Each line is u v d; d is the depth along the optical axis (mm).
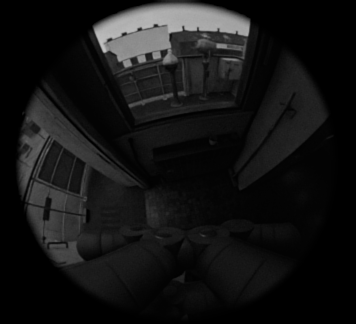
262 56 369
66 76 300
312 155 1446
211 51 1449
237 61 1661
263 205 1253
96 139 602
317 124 281
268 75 479
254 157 965
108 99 517
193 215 1348
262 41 284
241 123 904
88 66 316
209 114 771
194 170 1289
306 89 273
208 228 50
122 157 958
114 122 674
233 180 1415
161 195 1528
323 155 1354
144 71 1994
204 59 1747
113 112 604
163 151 995
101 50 305
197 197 1460
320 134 353
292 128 460
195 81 2426
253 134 901
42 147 839
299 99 342
